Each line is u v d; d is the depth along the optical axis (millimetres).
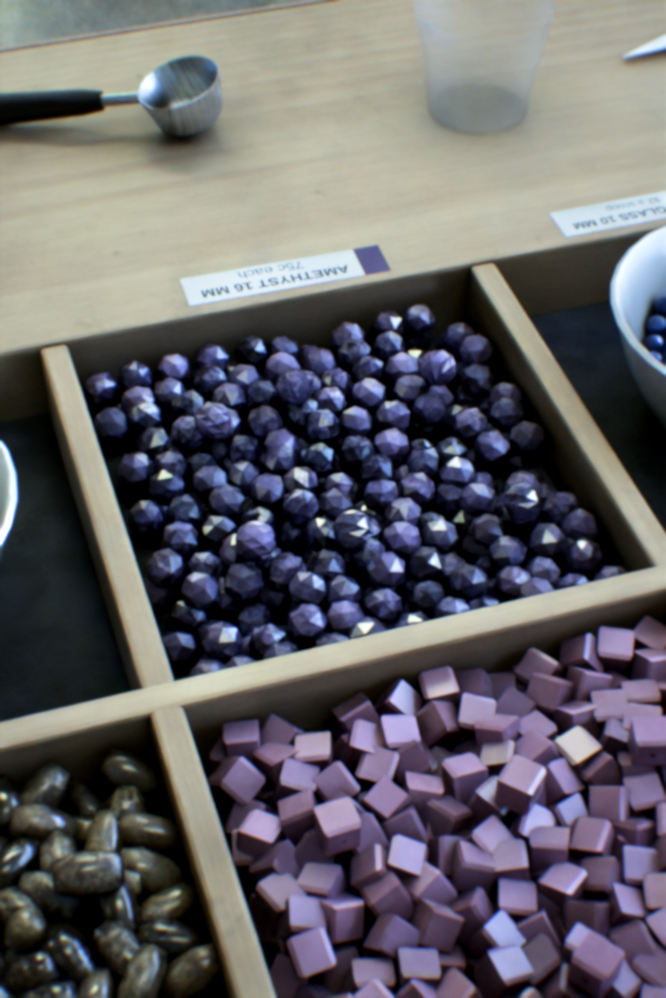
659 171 816
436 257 765
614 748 587
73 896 535
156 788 580
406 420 711
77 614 662
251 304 741
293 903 539
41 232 778
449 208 793
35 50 896
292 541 675
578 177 812
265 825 563
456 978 521
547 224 784
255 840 559
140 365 729
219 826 548
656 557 634
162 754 569
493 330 750
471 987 516
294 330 757
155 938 533
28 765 579
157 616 661
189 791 557
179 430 703
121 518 649
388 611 635
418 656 604
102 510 651
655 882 547
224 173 813
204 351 736
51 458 725
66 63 886
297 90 867
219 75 817
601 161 822
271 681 590
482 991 527
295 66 884
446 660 611
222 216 787
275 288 748
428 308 761
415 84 872
